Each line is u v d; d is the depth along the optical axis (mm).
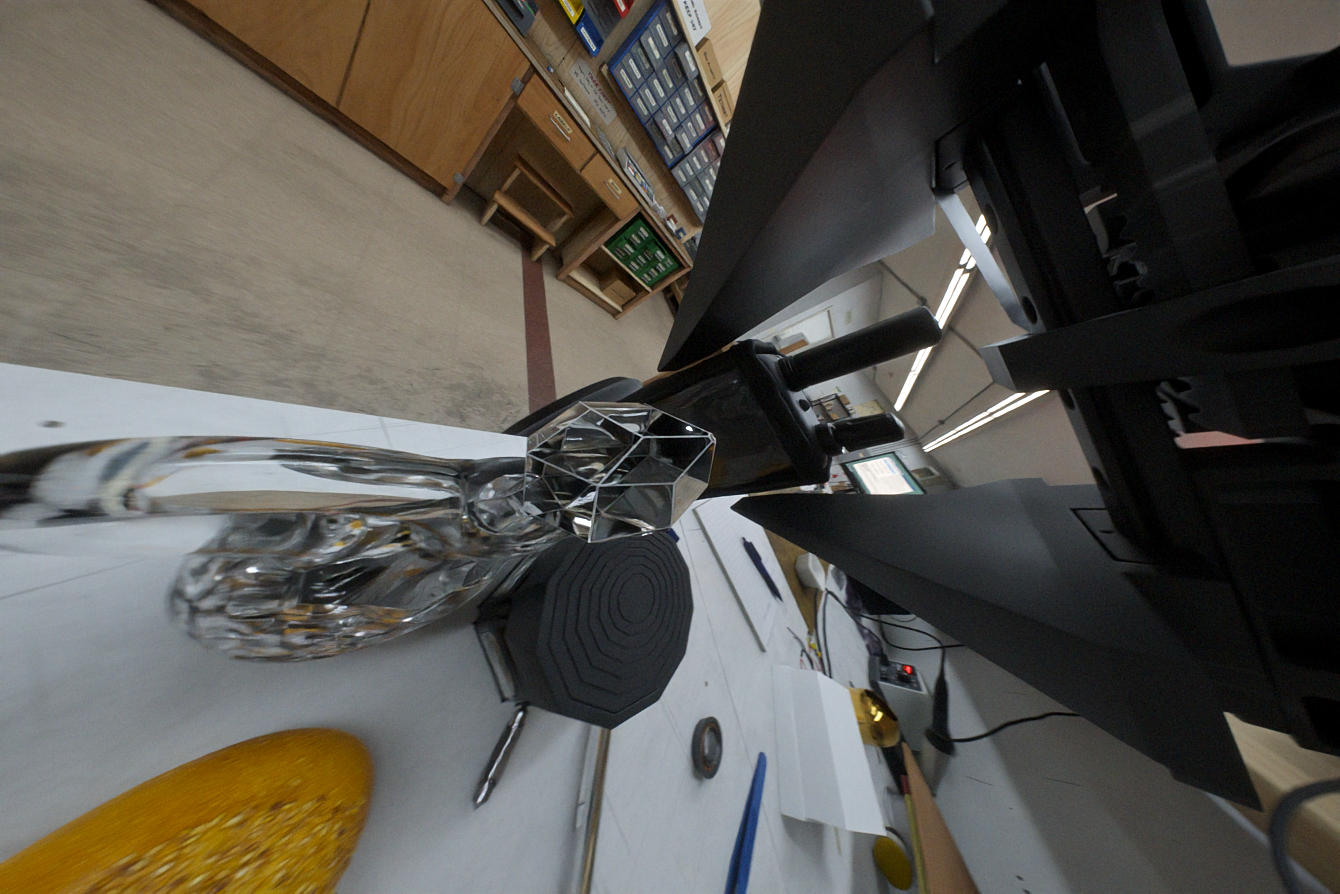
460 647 129
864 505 77
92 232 604
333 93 1118
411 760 104
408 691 112
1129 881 327
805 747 253
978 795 440
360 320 928
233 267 751
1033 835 382
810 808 223
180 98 841
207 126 860
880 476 1668
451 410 1018
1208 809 374
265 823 67
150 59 830
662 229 1876
